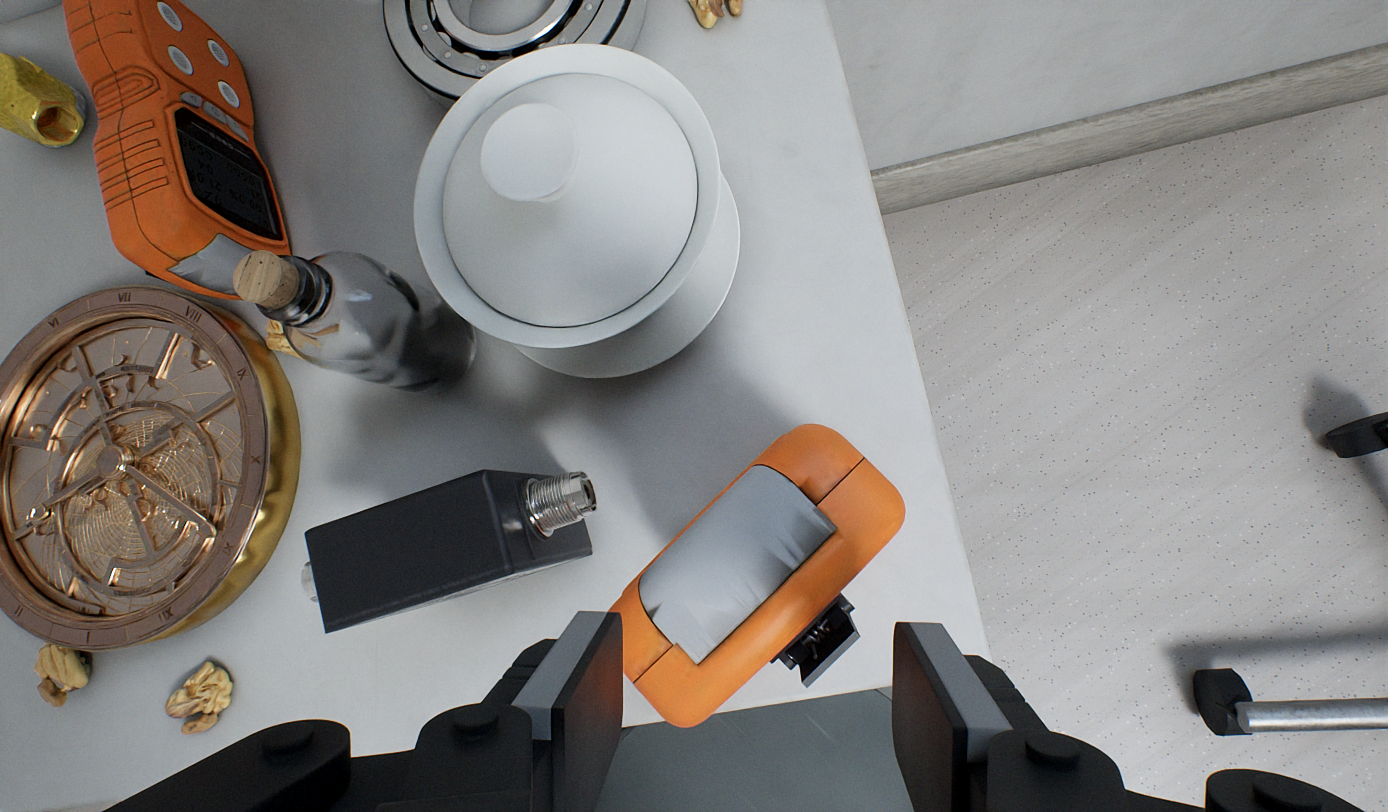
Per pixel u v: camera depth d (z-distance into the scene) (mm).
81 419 312
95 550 302
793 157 286
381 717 282
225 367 295
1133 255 790
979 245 820
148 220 253
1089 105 698
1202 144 794
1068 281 797
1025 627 755
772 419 273
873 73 575
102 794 298
